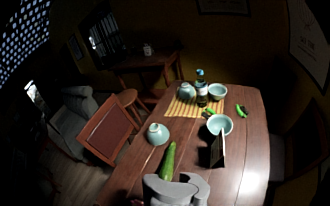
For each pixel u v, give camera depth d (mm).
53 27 1819
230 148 410
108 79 2421
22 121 2012
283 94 584
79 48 2034
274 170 403
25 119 2184
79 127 1370
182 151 472
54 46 2595
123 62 1279
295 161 279
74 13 1302
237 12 659
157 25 1168
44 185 668
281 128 737
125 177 430
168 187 111
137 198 348
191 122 575
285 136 505
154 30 1234
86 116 1355
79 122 1490
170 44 1302
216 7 731
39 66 2639
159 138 509
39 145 795
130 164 478
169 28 1146
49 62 3103
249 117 481
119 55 1253
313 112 204
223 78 1300
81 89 1120
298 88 447
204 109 612
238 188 275
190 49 1242
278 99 673
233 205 233
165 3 915
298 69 410
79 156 1052
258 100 533
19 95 1815
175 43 1139
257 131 410
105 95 2812
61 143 1850
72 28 1648
